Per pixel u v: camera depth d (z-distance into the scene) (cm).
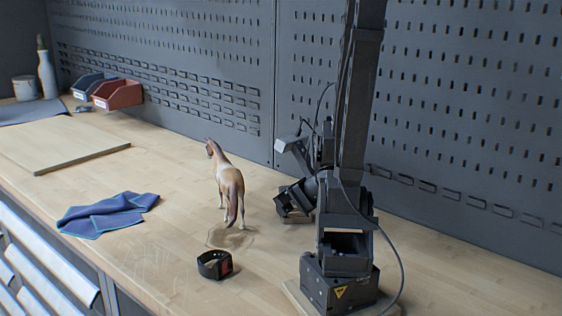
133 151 131.6
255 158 125.1
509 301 73.6
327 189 64.6
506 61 75.0
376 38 51.3
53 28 185.9
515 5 71.6
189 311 69.7
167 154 130.1
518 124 84.1
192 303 71.4
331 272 65.2
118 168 119.9
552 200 76.7
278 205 91.1
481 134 81.6
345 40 63.9
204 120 135.3
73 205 100.2
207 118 133.2
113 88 154.5
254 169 121.7
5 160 122.9
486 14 74.9
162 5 132.3
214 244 87.1
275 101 113.5
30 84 177.7
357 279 65.6
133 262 81.1
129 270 78.9
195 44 127.6
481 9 75.2
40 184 109.6
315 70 102.3
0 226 136.7
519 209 81.0
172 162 124.7
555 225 77.0
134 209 98.7
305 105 107.4
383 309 68.8
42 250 106.5
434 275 79.9
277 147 91.6
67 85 192.9
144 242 87.3
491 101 78.6
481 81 78.8
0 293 162.3
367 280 66.9
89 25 164.8
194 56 129.5
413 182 94.1
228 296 73.3
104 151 128.3
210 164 124.1
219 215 98.0
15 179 111.8
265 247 86.9
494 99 78.2
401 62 87.8
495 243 85.9
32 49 185.8
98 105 148.1
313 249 86.7
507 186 81.2
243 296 73.4
